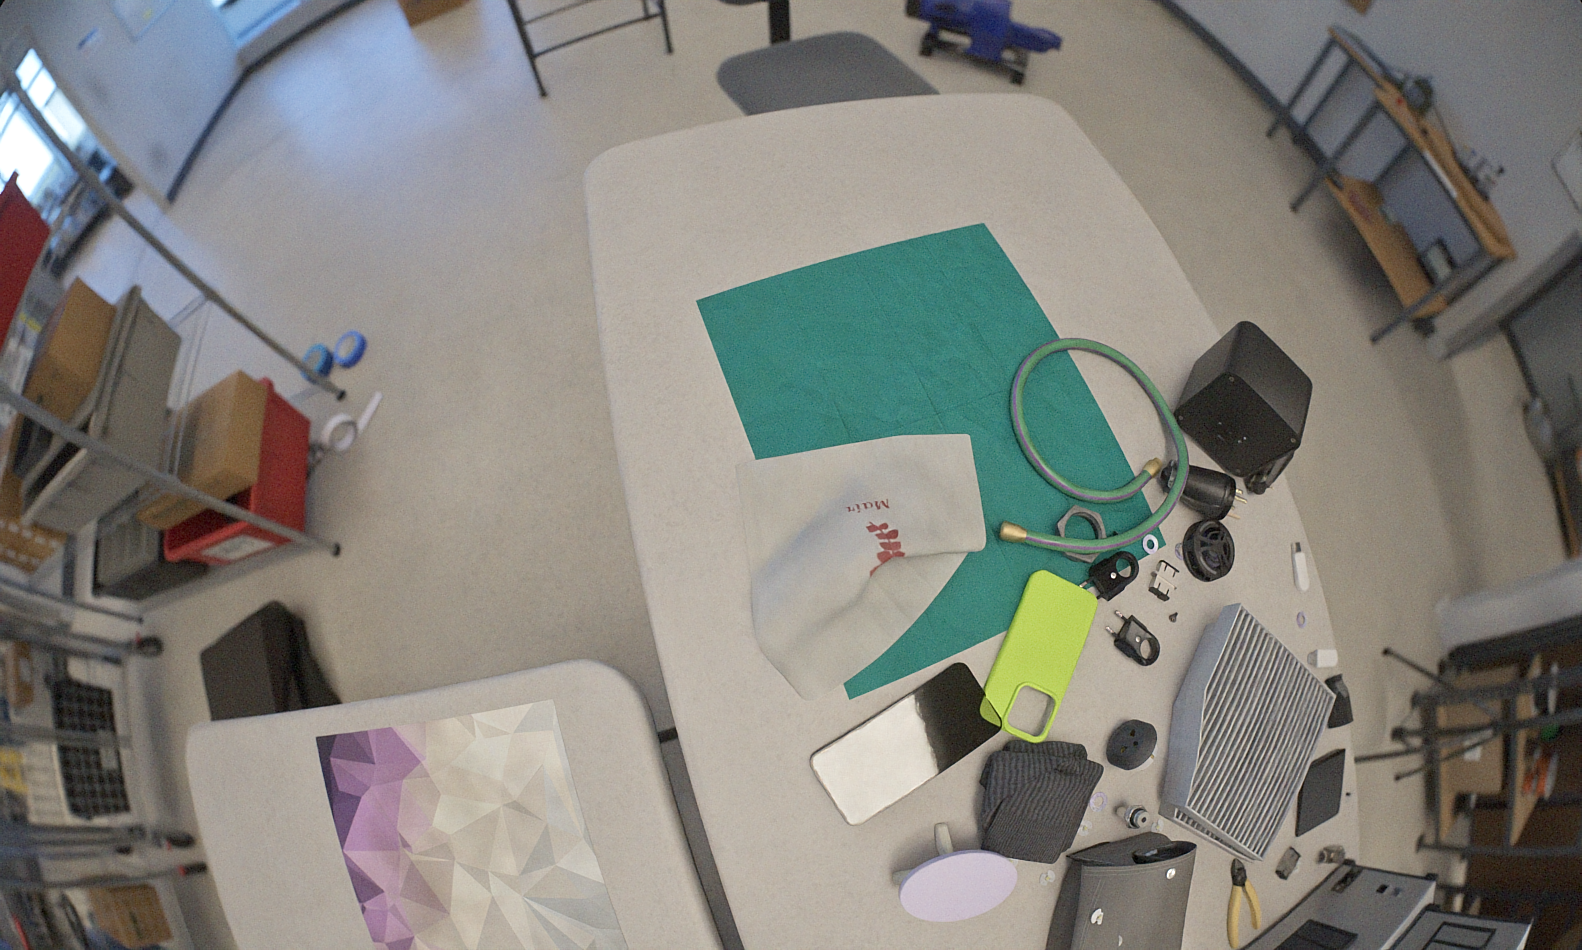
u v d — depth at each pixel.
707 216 0.633
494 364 1.415
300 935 0.365
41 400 0.376
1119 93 1.846
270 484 1.047
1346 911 0.297
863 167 0.660
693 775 0.457
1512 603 0.766
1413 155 1.197
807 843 0.438
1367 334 1.508
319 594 1.220
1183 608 0.494
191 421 0.898
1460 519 1.264
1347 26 1.154
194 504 0.913
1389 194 1.458
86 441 0.440
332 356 1.430
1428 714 1.049
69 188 1.422
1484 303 1.088
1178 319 0.598
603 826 0.440
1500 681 0.725
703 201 0.641
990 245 0.622
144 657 1.113
